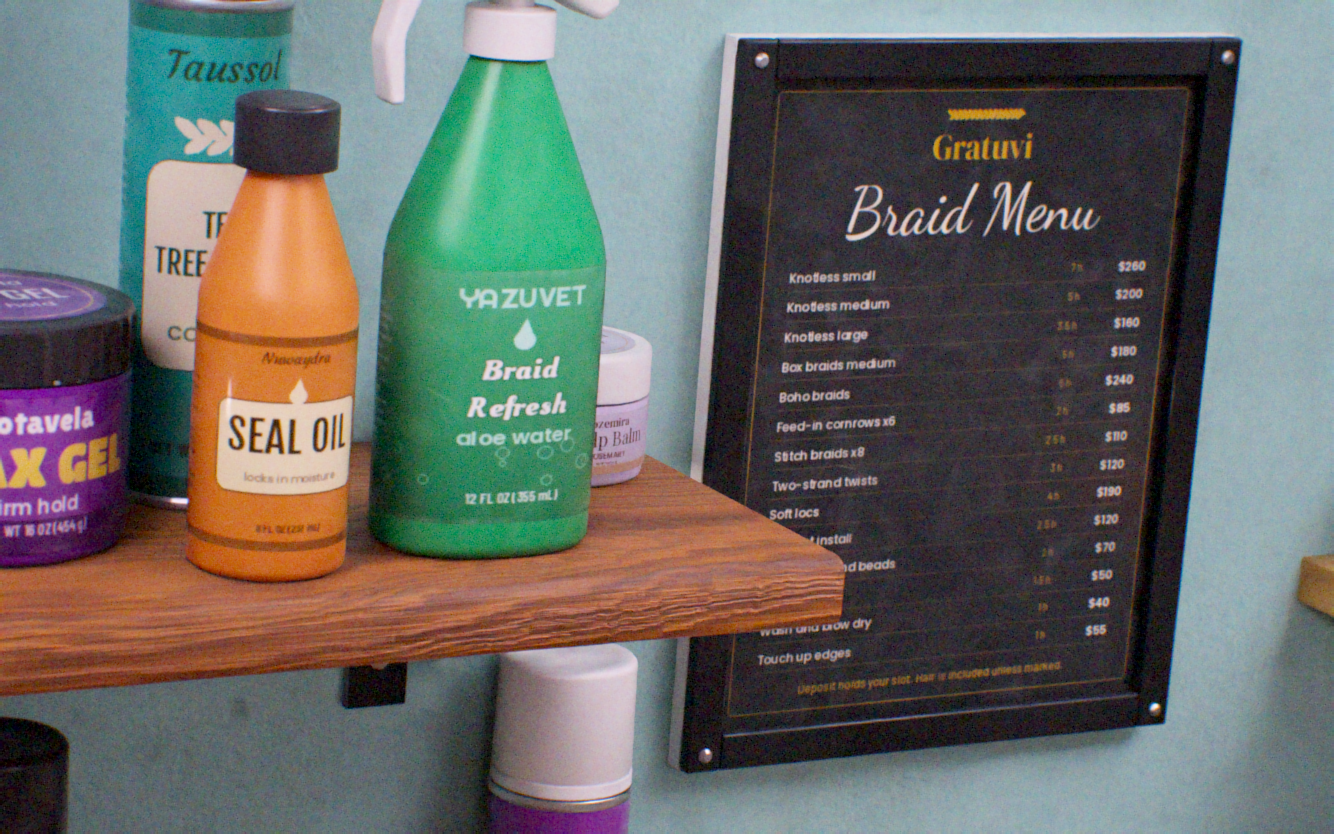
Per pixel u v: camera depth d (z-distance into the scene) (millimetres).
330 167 1237
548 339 1288
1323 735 1734
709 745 1552
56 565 1257
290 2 1314
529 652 1487
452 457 1286
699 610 1313
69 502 1252
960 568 1599
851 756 1589
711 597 1314
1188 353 1621
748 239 1501
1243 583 1690
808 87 1505
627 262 1497
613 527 1356
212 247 1313
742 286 1505
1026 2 1557
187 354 1321
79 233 1383
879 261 1541
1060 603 1630
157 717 1446
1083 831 1681
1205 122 1595
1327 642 1722
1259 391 1667
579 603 1288
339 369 1246
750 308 1509
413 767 1507
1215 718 1701
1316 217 1658
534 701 1467
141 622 1212
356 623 1249
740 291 1505
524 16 1268
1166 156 1598
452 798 1519
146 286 1321
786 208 1514
